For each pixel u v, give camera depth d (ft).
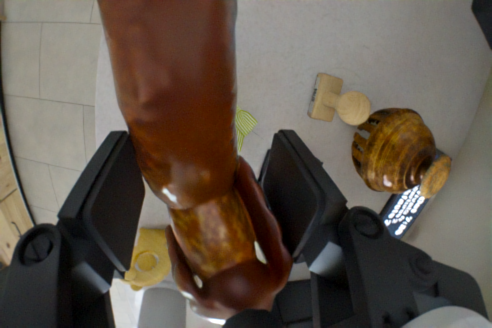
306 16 0.576
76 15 1.968
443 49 0.704
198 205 0.214
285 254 0.197
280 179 0.228
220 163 0.204
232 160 0.226
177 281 0.192
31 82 2.154
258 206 0.229
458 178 1.087
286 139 0.227
